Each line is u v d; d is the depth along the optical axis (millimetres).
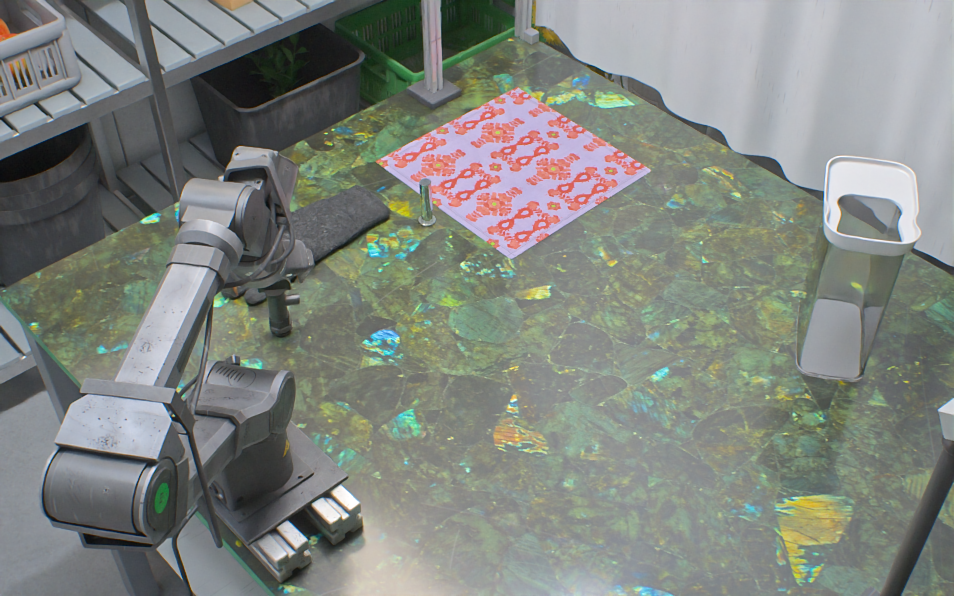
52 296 1514
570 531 1263
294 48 2460
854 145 1598
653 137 1759
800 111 1615
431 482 1308
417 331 1473
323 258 1567
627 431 1361
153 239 1592
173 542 1205
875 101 1539
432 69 1787
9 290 1521
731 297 1518
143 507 863
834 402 1393
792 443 1350
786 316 1494
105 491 867
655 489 1303
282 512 1223
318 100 2476
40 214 2145
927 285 1535
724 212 1637
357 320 1486
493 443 1348
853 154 1608
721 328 1479
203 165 2635
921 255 2227
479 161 1714
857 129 1581
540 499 1293
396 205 1645
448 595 1208
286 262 1178
